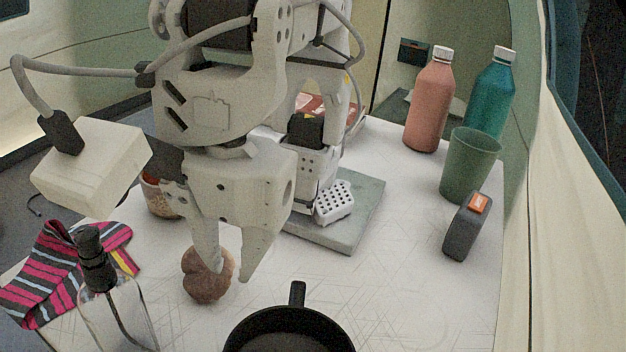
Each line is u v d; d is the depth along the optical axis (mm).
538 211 662
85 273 200
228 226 423
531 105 1057
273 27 127
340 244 387
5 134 2015
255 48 138
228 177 164
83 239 186
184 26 142
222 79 147
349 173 502
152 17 143
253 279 359
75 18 2079
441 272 375
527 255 680
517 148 1250
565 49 433
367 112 2825
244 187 167
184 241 399
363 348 299
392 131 674
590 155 333
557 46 491
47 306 309
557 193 516
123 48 2578
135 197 461
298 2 140
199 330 308
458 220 364
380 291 352
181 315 319
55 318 302
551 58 561
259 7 126
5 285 322
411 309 334
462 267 382
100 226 408
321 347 283
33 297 308
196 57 162
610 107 265
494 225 448
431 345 300
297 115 331
